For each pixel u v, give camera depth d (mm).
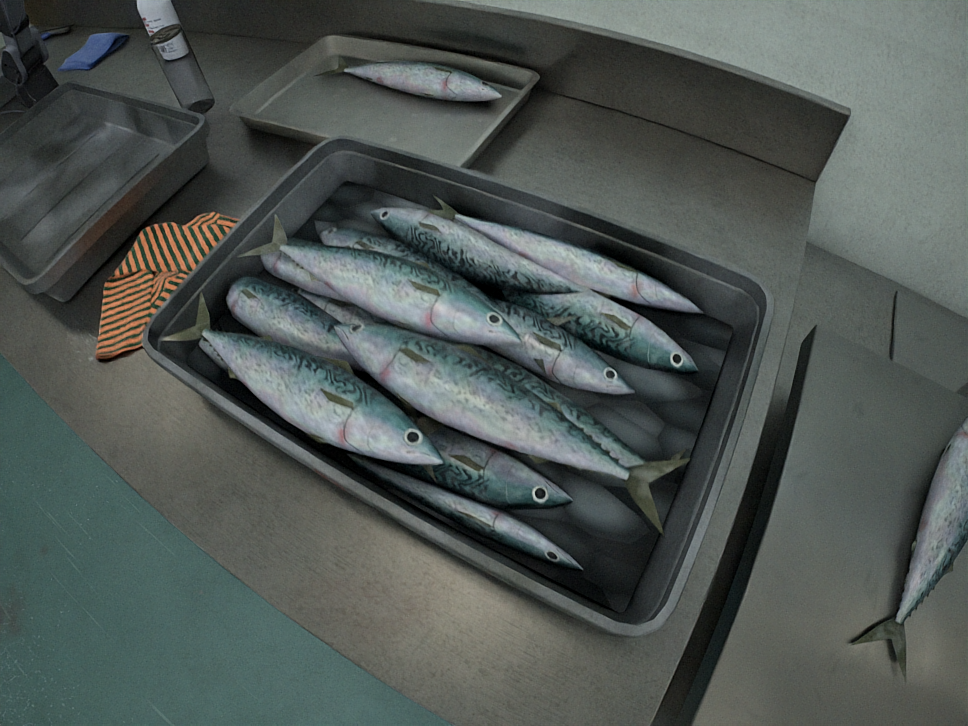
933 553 374
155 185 670
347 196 657
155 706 1075
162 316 512
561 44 694
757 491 550
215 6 943
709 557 424
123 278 639
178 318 530
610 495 445
